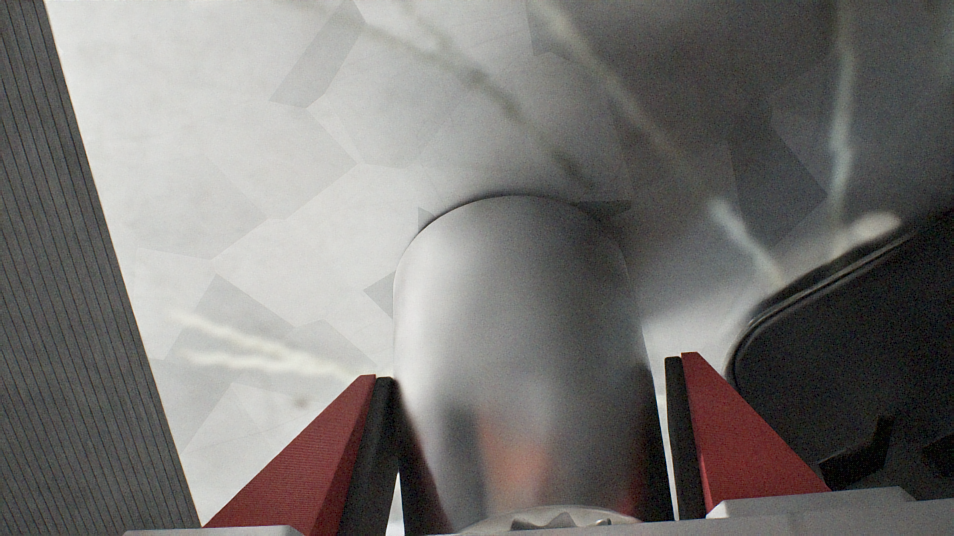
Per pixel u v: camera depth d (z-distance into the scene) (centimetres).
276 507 11.9
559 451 12.4
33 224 119.7
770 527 8.3
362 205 15.5
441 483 12.7
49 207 118.7
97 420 137.6
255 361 17.0
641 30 14.1
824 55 14.5
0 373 132.2
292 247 15.8
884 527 8.1
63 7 13.5
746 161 15.4
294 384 17.4
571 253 14.8
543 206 15.3
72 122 112.8
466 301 14.2
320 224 15.6
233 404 17.6
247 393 17.4
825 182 15.7
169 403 17.5
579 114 14.8
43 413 136.5
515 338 13.5
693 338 17.3
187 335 16.7
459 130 14.9
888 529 8.1
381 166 15.1
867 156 15.4
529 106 14.7
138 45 13.9
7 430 137.9
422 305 14.7
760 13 14.1
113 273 124.3
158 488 145.2
